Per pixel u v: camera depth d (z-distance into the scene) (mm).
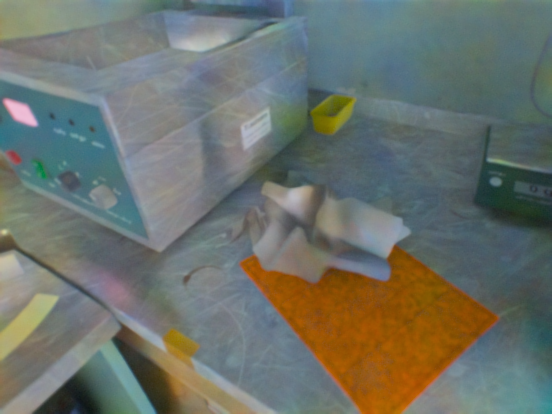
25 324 432
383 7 733
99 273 493
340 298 436
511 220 546
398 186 631
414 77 776
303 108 765
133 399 554
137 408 572
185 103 463
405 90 801
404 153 724
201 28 746
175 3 777
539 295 435
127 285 473
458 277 461
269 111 647
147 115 416
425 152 723
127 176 426
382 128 820
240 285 465
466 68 714
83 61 663
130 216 481
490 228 533
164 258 511
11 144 566
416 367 364
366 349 382
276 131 691
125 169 419
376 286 449
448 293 436
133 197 448
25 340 417
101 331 430
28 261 518
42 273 498
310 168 693
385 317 413
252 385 361
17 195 658
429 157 707
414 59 756
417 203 589
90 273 494
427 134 786
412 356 374
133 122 403
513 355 377
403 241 518
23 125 501
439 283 449
